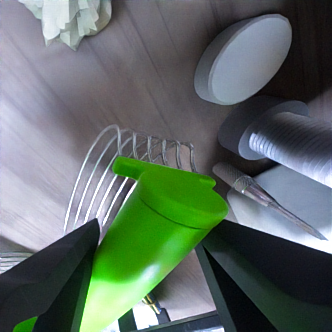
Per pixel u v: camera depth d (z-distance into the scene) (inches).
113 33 3.63
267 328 2.06
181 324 6.08
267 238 2.00
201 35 3.61
